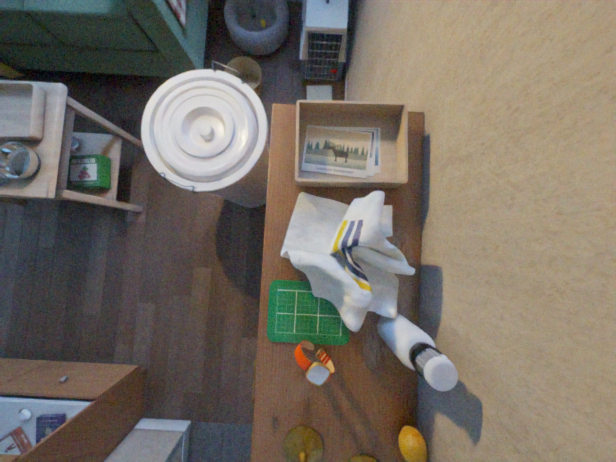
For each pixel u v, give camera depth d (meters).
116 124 1.167
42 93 0.697
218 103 0.600
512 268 0.190
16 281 1.119
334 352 0.328
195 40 0.956
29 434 0.808
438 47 0.322
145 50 0.895
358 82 0.866
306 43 0.958
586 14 0.148
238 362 1.102
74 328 1.107
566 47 0.159
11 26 0.796
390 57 0.521
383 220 0.322
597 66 0.141
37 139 0.689
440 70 0.314
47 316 1.110
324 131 0.340
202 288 1.121
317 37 1.194
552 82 0.167
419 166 0.345
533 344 0.170
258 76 1.143
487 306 0.214
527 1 0.190
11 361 1.020
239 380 1.097
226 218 1.142
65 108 0.734
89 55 0.933
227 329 1.111
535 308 0.170
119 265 1.126
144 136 0.598
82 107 0.811
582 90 0.148
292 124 0.347
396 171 0.337
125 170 1.153
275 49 1.159
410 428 0.306
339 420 0.323
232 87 0.632
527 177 0.182
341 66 1.079
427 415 0.301
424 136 0.348
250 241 1.136
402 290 0.333
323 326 0.328
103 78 1.180
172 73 1.011
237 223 1.141
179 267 1.127
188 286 1.121
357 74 0.894
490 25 0.229
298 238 0.334
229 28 1.092
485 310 0.216
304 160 0.338
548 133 0.168
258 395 0.324
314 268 0.260
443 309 0.279
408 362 0.245
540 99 0.175
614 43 0.133
